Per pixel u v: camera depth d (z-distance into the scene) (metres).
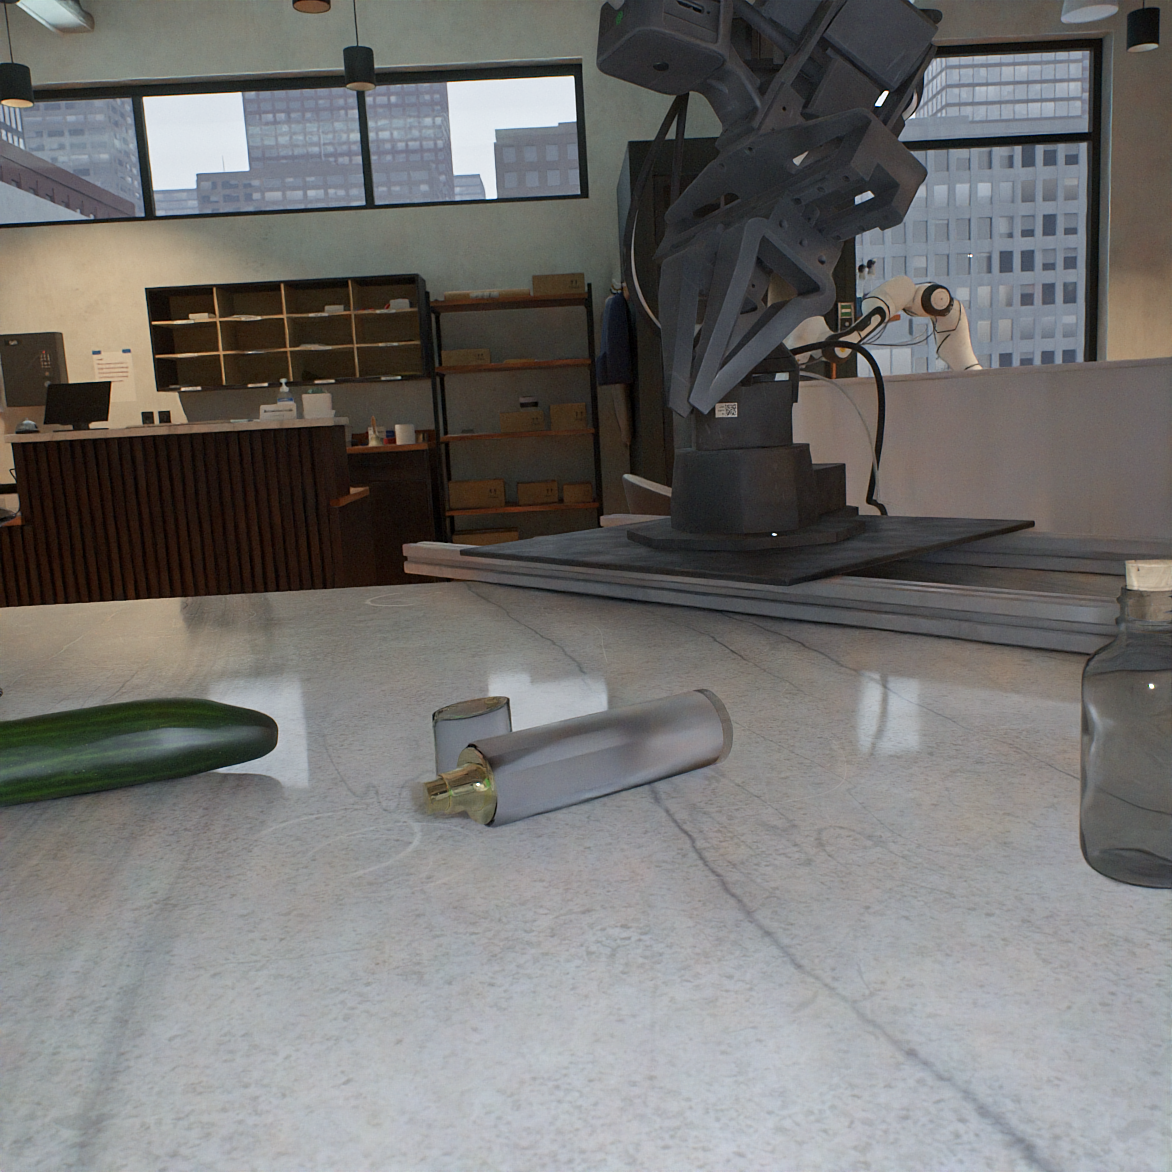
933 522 1.046
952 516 1.659
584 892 0.365
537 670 0.687
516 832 0.421
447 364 5.942
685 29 0.454
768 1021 0.283
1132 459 1.517
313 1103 0.259
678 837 0.408
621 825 0.423
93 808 0.475
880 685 0.607
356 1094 0.262
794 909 0.345
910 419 1.667
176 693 0.678
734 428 0.995
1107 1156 0.227
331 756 0.531
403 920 0.352
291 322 6.008
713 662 0.683
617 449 6.380
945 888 0.354
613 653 0.724
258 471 4.174
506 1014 0.293
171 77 6.019
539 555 0.960
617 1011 0.292
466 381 6.298
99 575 4.236
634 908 0.352
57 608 1.051
